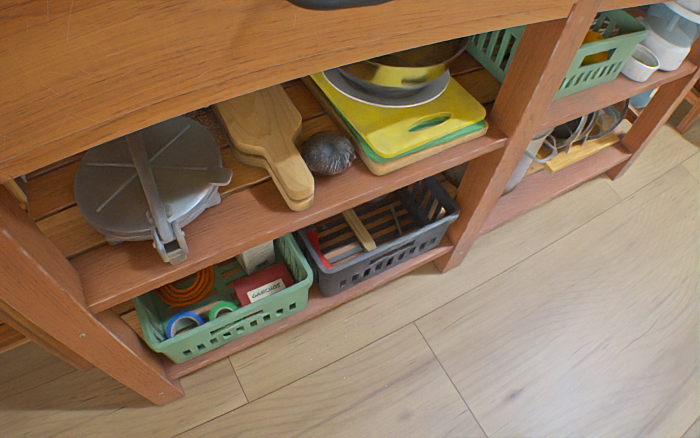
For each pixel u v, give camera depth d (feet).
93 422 2.633
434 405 2.959
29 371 2.744
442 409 2.947
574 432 2.899
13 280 1.196
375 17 1.163
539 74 1.891
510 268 3.617
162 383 2.445
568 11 1.596
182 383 2.869
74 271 1.568
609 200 4.148
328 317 3.251
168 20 0.872
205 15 0.910
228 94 1.150
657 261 3.798
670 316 3.484
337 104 2.097
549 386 3.084
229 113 1.962
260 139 1.890
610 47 2.225
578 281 3.604
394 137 2.002
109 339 1.765
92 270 1.634
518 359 3.188
